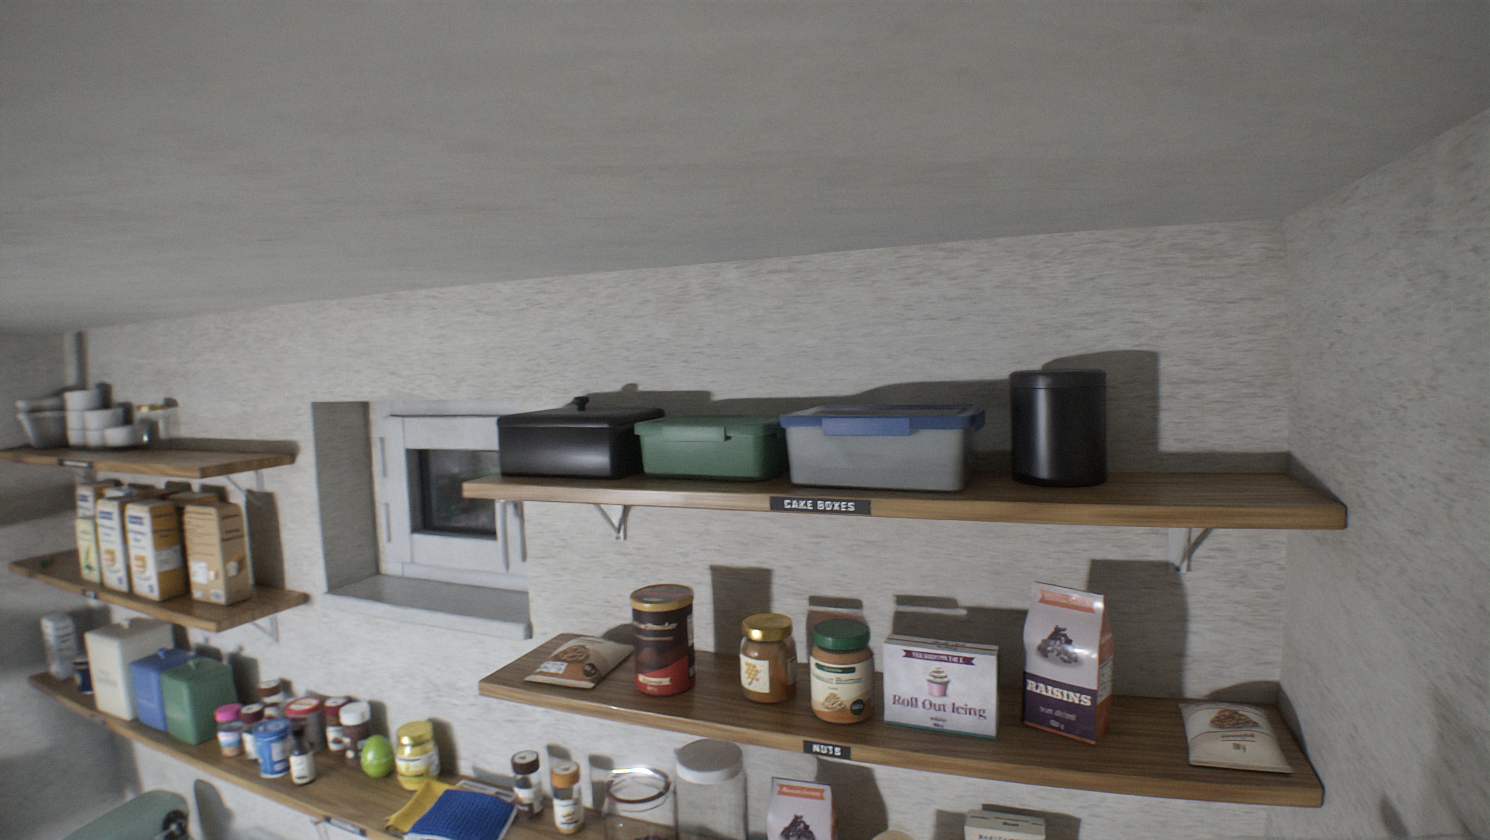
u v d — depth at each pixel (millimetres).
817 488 864
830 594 1036
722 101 386
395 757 1314
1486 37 278
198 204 535
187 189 488
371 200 572
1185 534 816
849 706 865
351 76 321
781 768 1078
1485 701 383
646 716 923
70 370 1765
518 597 1357
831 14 288
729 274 1065
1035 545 933
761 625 947
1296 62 333
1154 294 867
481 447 1377
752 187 592
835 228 809
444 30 283
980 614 962
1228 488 755
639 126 423
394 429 1456
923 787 1001
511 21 280
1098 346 893
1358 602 607
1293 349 797
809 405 1032
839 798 1047
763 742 866
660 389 1116
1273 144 486
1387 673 538
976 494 794
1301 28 293
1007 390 935
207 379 1523
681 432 941
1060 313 907
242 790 1584
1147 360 874
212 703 1412
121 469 1343
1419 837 443
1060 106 409
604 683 1008
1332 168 554
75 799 1693
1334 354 672
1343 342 648
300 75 313
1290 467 813
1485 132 384
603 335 1147
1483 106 375
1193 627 868
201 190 495
